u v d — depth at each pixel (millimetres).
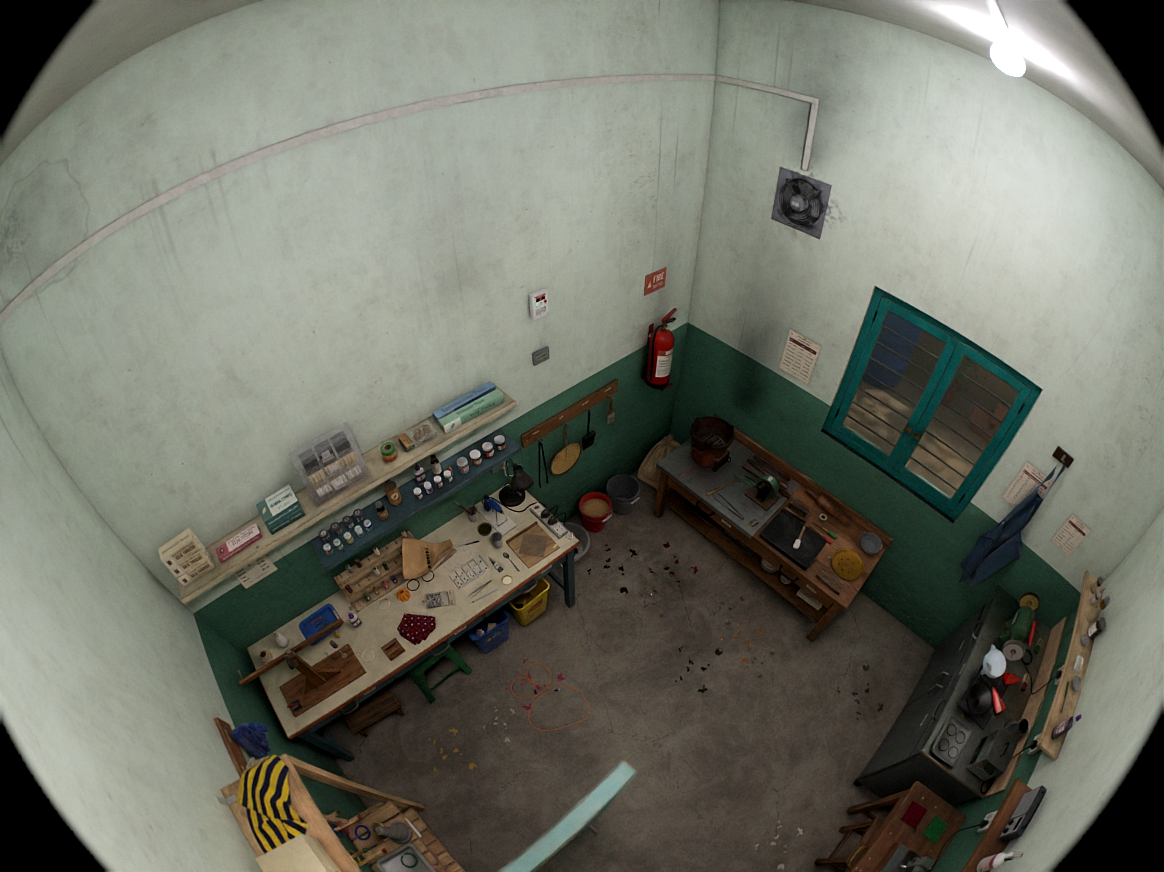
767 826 2098
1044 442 1727
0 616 390
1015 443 1873
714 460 3204
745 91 2140
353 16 1075
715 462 3187
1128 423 1262
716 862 1974
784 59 1877
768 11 1761
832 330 2508
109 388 1137
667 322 2961
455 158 1637
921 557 2623
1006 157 1332
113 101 693
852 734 2437
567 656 2928
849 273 2265
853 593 2580
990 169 1426
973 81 1251
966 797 1460
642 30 1771
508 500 2808
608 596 3227
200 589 1554
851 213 2090
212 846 693
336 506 1881
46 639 572
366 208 1523
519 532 2661
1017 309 1622
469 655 2917
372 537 2119
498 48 1461
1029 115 1122
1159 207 673
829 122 1912
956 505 2324
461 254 1899
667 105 2134
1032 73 838
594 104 1877
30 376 860
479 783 2342
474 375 2304
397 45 1234
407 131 1454
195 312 1274
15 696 295
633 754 2480
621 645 2978
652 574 3340
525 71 1588
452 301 1996
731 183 2528
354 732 2363
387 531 2162
